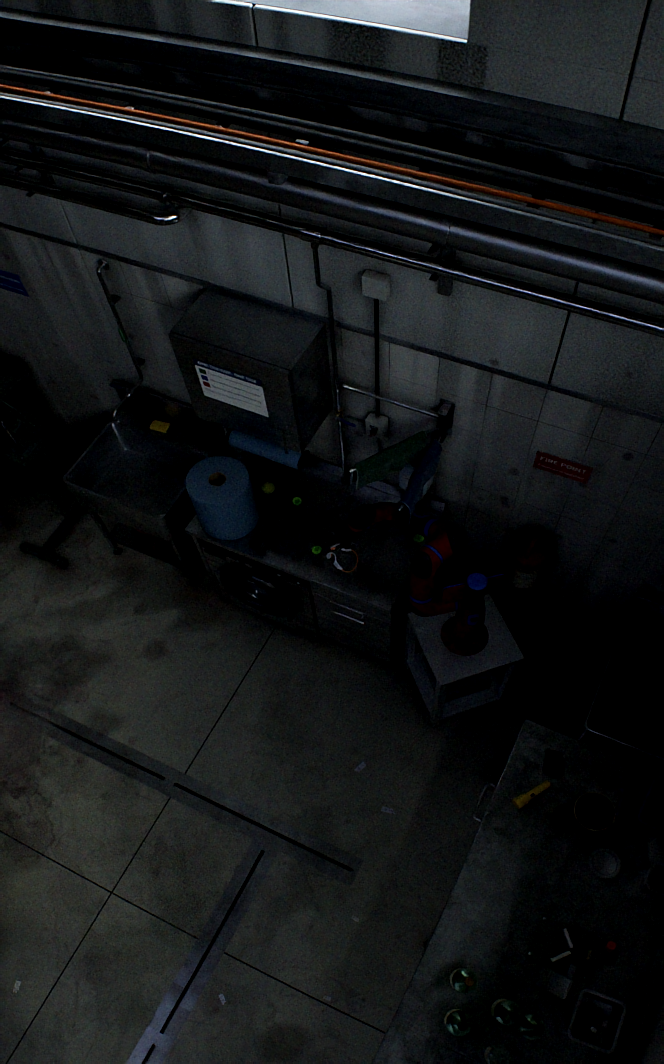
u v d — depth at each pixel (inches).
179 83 93.15
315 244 103.18
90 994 143.59
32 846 158.21
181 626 181.92
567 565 151.32
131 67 93.92
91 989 144.05
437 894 150.50
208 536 153.12
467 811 158.15
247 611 183.10
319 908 150.16
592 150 78.66
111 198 119.35
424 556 121.50
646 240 74.12
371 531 152.02
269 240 112.47
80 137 103.14
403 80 81.51
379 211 92.43
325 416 138.69
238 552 151.49
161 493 172.99
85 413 188.02
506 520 147.23
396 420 135.60
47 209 128.28
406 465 139.03
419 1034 109.62
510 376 114.19
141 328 146.27
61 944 148.38
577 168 79.72
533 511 140.90
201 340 121.25
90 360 165.05
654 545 133.84
